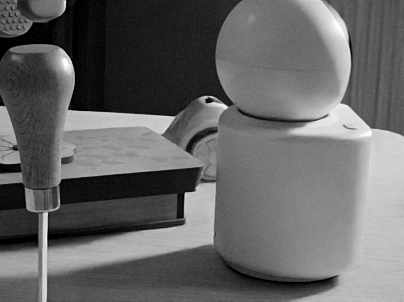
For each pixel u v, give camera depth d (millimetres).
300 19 606
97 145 753
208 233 715
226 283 638
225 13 2944
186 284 634
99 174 691
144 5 2949
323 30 608
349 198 623
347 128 624
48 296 610
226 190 639
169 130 858
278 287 635
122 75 2999
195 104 837
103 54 2898
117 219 711
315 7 613
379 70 2870
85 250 678
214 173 822
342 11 2838
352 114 657
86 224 703
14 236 685
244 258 635
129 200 711
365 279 652
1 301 601
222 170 642
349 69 621
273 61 604
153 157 731
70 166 704
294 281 638
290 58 603
